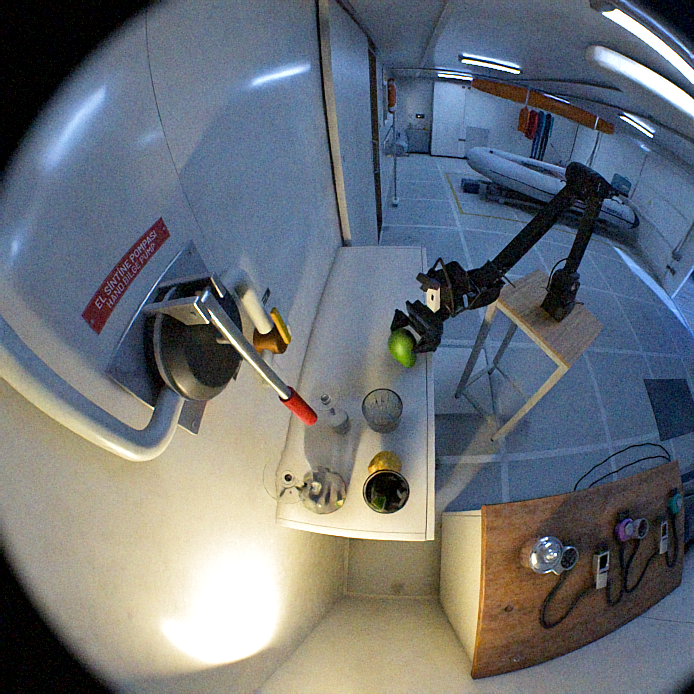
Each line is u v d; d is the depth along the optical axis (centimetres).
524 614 37.2
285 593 45.2
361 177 115.1
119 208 11.9
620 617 27.9
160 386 21.6
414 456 57.9
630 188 251.3
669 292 235.1
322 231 80.1
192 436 27.8
